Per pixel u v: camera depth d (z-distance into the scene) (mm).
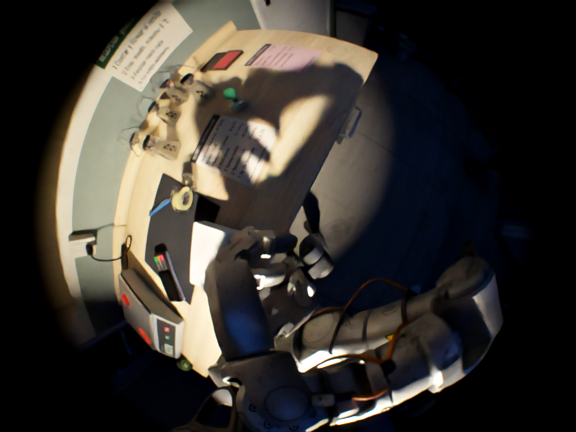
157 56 213
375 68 1041
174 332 403
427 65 855
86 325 249
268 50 339
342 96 324
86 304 268
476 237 954
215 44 342
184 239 410
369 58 290
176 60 287
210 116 383
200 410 90
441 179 1040
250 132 366
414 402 957
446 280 89
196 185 399
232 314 94
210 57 375
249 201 377
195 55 323
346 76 315
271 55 340
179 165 407
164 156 377
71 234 206
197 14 178
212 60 371
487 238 901
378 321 136
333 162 1215
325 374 73
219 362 221
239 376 65
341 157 1202
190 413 600
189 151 399
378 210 1181
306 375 75
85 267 277
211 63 372
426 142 1041
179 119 403
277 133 356
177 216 411
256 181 372
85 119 141
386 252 1186
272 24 440
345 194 1217
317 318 204
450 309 68
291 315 130
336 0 469
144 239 454
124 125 288
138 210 454
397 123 1085
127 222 476
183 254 415
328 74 323
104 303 383
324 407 52
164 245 428
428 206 1091
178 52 264
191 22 192
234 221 386
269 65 344
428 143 1037
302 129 348
